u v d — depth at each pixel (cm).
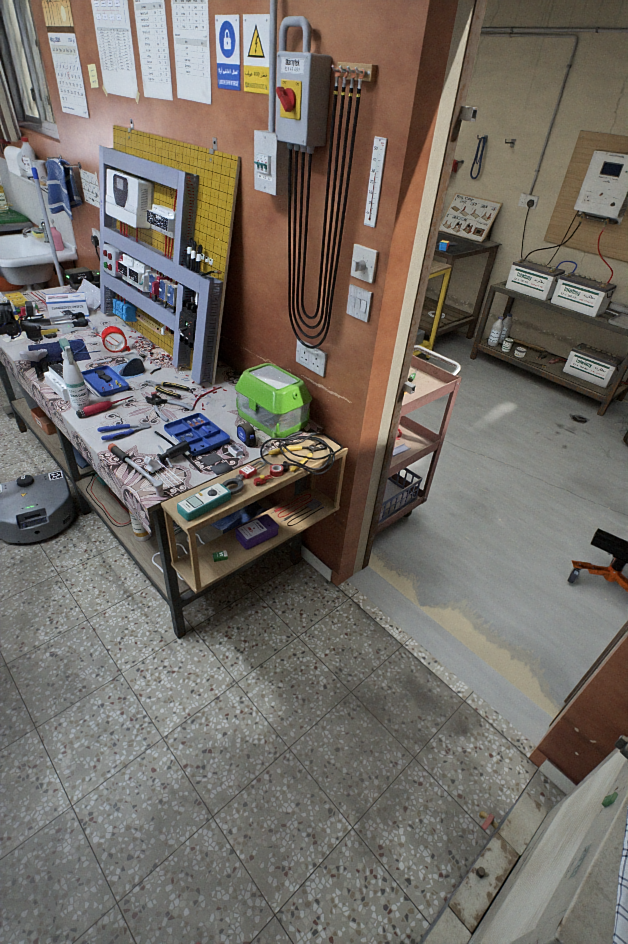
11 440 285.1
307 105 124.9
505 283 386.5
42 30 225.3
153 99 183.4
